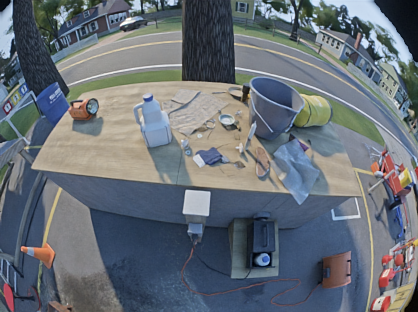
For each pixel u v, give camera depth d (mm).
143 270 1283
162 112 750
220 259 1332
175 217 1325
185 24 1733
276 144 812
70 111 924
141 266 1302
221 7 1368
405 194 871
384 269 756
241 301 1108
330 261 982
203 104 992
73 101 887
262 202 862
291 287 1112
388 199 1385
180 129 868
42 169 775
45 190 1715
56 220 1495
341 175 698
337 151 796
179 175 723
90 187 979
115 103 1064
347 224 1351
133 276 1247
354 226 1315
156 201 1022
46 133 2428
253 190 677
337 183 672
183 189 811
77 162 785
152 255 1360
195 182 703
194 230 710
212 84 1145
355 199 1511
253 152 782
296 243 1344
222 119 899
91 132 909
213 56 2087
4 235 1226
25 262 1111
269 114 651
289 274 1188
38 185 1761
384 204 1359
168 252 1377
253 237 950
